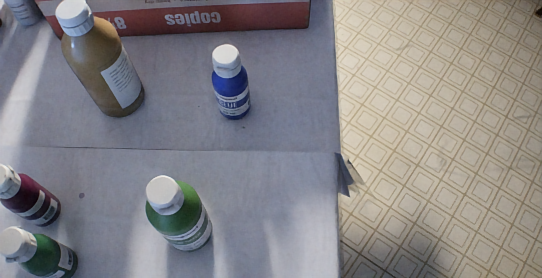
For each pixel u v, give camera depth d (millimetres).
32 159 467
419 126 1320
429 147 1288
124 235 430
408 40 1472
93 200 446
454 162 1265
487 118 1333
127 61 441
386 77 1402
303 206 444
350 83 1391
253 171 461
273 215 440
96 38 391
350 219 1189
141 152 470
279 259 420
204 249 424
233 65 409
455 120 1330
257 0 500
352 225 1181
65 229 432
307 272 414
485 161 1266
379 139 1300
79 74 415
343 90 1379
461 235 1164
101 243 426
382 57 1439
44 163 465
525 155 1274
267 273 414
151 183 330
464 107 1351
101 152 470
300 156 468
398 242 1158
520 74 1411
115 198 448
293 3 507
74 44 386
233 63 407
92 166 464
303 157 467
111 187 453
